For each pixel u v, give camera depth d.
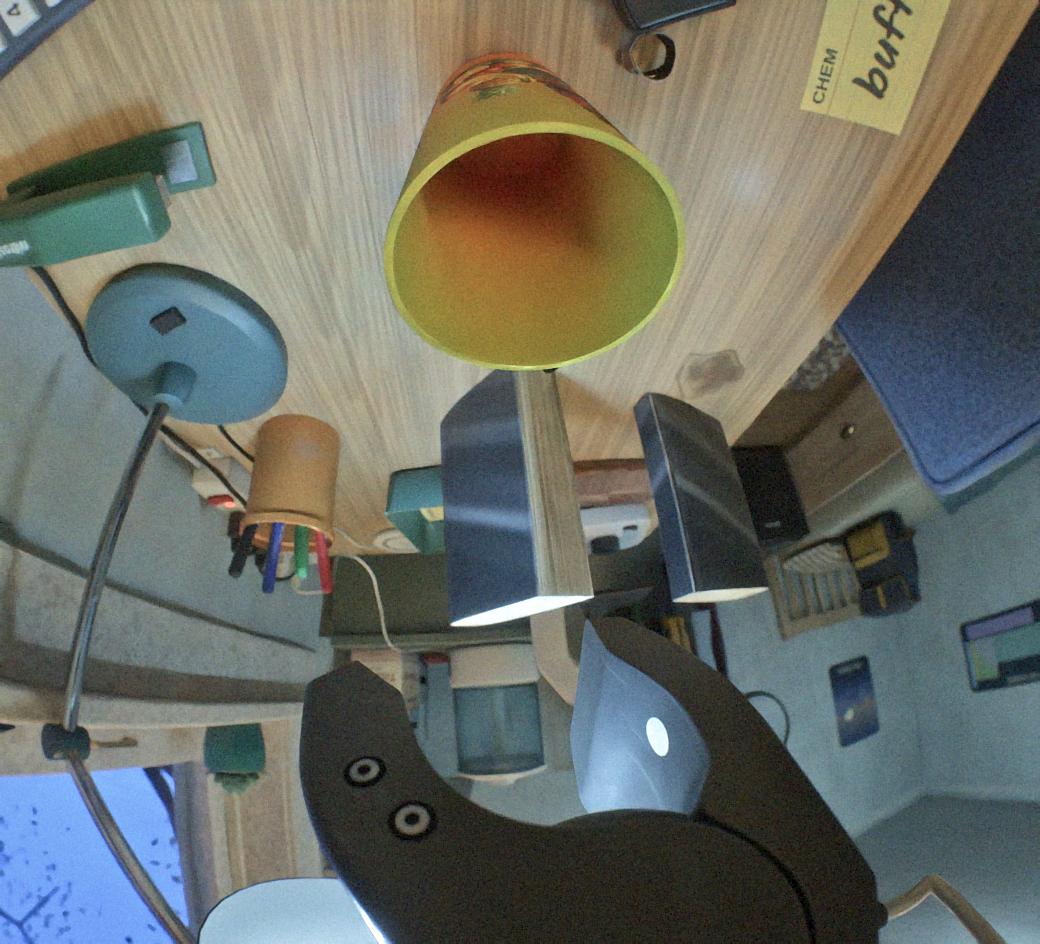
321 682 0.100
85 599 0.180
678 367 0.338
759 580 0.335
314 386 0.320
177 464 0.387
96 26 0.071
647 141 0.172
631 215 0.125
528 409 0.296
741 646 2.075
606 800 0.116
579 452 0.456
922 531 1.970
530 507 0.261
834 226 0.208
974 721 1.402
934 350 0.222
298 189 0.178
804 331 0.299
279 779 0.512
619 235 0.134
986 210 0.150
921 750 1.735
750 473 1.947
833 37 0.105
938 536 1.845
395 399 0.348
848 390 1.587
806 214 0.203
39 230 0.105
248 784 0.410
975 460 0.207
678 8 0.100
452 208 0.159
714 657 1.634
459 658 0.820
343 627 0.786
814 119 0.148
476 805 0.061
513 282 0.156
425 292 0.127
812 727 1.865
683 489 0.330
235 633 0.453
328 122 0.151
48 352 0.208
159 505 0.354
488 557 0.282
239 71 0.117
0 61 0.053
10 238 0.103
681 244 0.099
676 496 0.325
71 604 0.217
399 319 0.271
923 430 0.247
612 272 0.137
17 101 0.077
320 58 0.123
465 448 0.332
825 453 1.747
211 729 0.410
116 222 0.118
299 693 0.607
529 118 0.073
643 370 0.340
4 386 0.170
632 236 0.127
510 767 0.713
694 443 0.362
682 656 0.104
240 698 0.437
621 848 0.053
